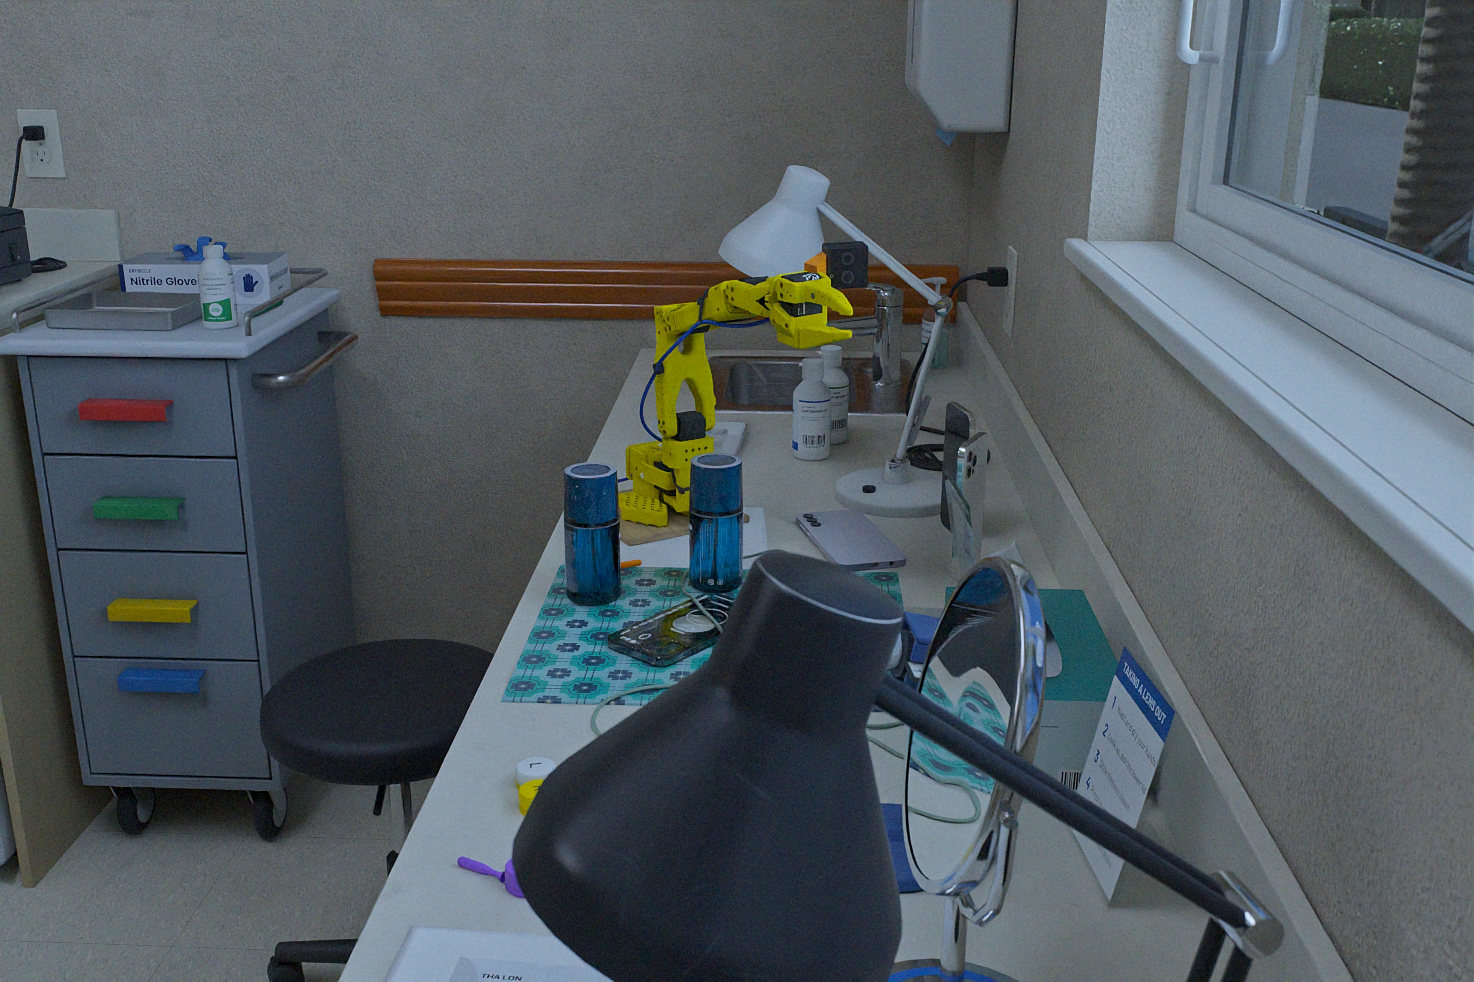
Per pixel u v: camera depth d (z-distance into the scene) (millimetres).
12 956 2111
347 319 2553
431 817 1049
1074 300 1519
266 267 2325
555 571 1512
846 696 447
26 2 2409
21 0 2409
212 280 2131
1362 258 988
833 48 2365
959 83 1985
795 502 1728
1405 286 917
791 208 1648
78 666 2270
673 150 2431
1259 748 896
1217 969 885
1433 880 653
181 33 2412
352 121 2443
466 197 2474
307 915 2209
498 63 2401
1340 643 768
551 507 2645
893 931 466
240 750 2303
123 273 2324
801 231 1648
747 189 2445
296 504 2365
